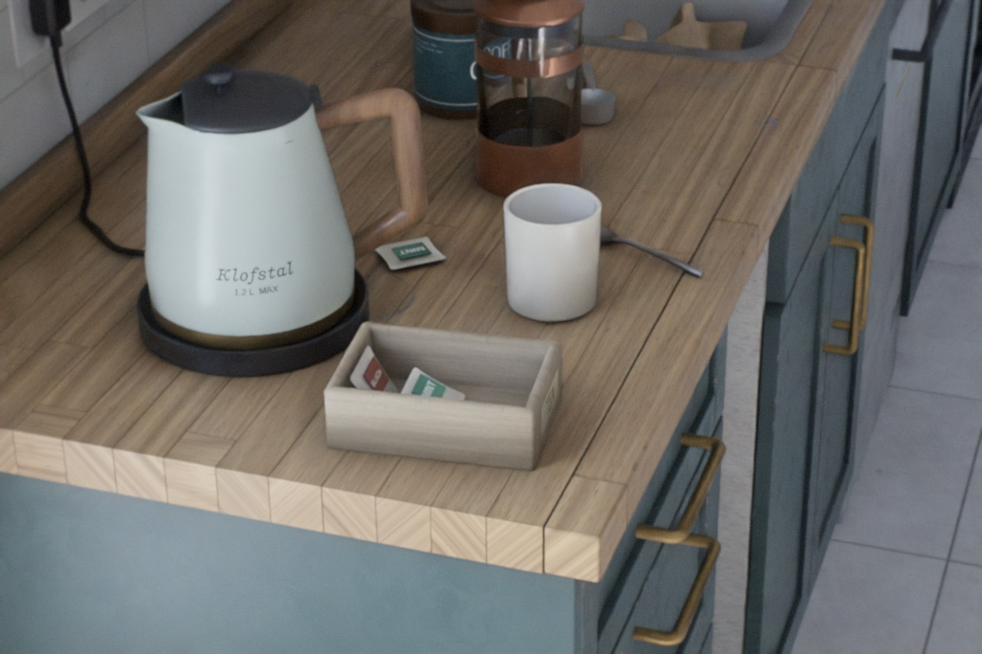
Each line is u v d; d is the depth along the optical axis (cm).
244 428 160.8
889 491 317.0
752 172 198.1
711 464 176.2
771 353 223.3
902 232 324.4
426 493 153.1
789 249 219.5
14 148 186.9
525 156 191.5
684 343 171.1
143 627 167.4
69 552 166.1
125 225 190.1
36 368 168.8
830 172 238.5
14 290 179.9
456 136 205.7
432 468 155.9
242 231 163.3
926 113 323.4
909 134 313.9
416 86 210.5
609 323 174.0
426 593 156.6
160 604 165.7
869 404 318.8
